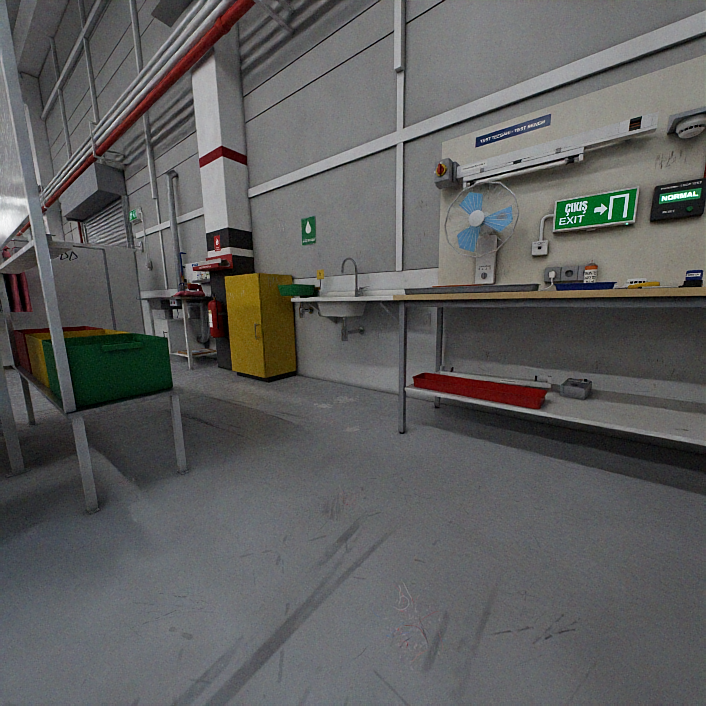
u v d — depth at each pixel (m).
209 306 3.487
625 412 1.383
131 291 4.908
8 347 3.910
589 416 1.341
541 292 1.310
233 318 3.259
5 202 1.278
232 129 3.291
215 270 3.588
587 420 1.304
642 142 1.525
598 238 1.677
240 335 3.224
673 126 1.405
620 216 1.570
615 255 1.645
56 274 4.203
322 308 2.521
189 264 4.450
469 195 1.851
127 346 1.268
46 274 1.048
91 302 4.524
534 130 1.781
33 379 1.639
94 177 5.303
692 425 1.233
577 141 1.590
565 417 1.351
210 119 3.261
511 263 1.949
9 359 3.925
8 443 1.448
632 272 1.614
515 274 1.944
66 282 4.290
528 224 1.864
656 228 1.538
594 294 1.204
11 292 3.633
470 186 1.819
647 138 1.513
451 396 1.657
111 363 1.242
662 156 1.491
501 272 1.991
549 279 1.805
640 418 1.312
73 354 1.147
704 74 1.379
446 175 1.926
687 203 1.437
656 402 1.510
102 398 1.229
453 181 1.973
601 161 1.626
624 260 1.626
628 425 1.241
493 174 1.845
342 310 2.400
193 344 4.350
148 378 1.354
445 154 2.098
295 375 3.411
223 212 3.355
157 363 1.377
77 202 6.093
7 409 1.436
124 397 1.289
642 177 1.542
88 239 7.156
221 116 3.186
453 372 1.970
